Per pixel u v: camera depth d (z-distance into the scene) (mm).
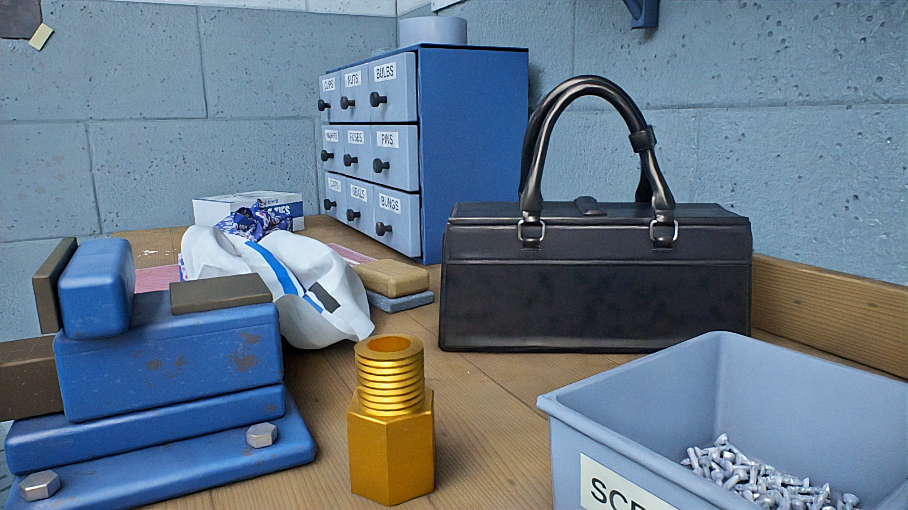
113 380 330
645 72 694
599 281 507
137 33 1138
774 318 554
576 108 818
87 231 1165
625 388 308
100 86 1128
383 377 309
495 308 517
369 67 903
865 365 486
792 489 315
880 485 293
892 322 461
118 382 331
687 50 637
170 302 373
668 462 222
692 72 634
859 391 298
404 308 640
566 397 282
